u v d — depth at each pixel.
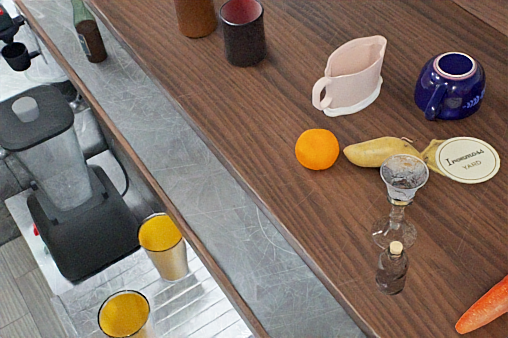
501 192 0.977
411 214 0.965
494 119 1.068
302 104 1.125
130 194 1.599
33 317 2.103
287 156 1.054
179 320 1.230
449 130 1.061
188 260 1.310
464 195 0.979
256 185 1.022
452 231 0.941
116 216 1.386
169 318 1.237
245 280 0.948
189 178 1.077
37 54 1.486
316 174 1.026
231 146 1.077
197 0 1.194
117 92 1.221
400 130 1.069
